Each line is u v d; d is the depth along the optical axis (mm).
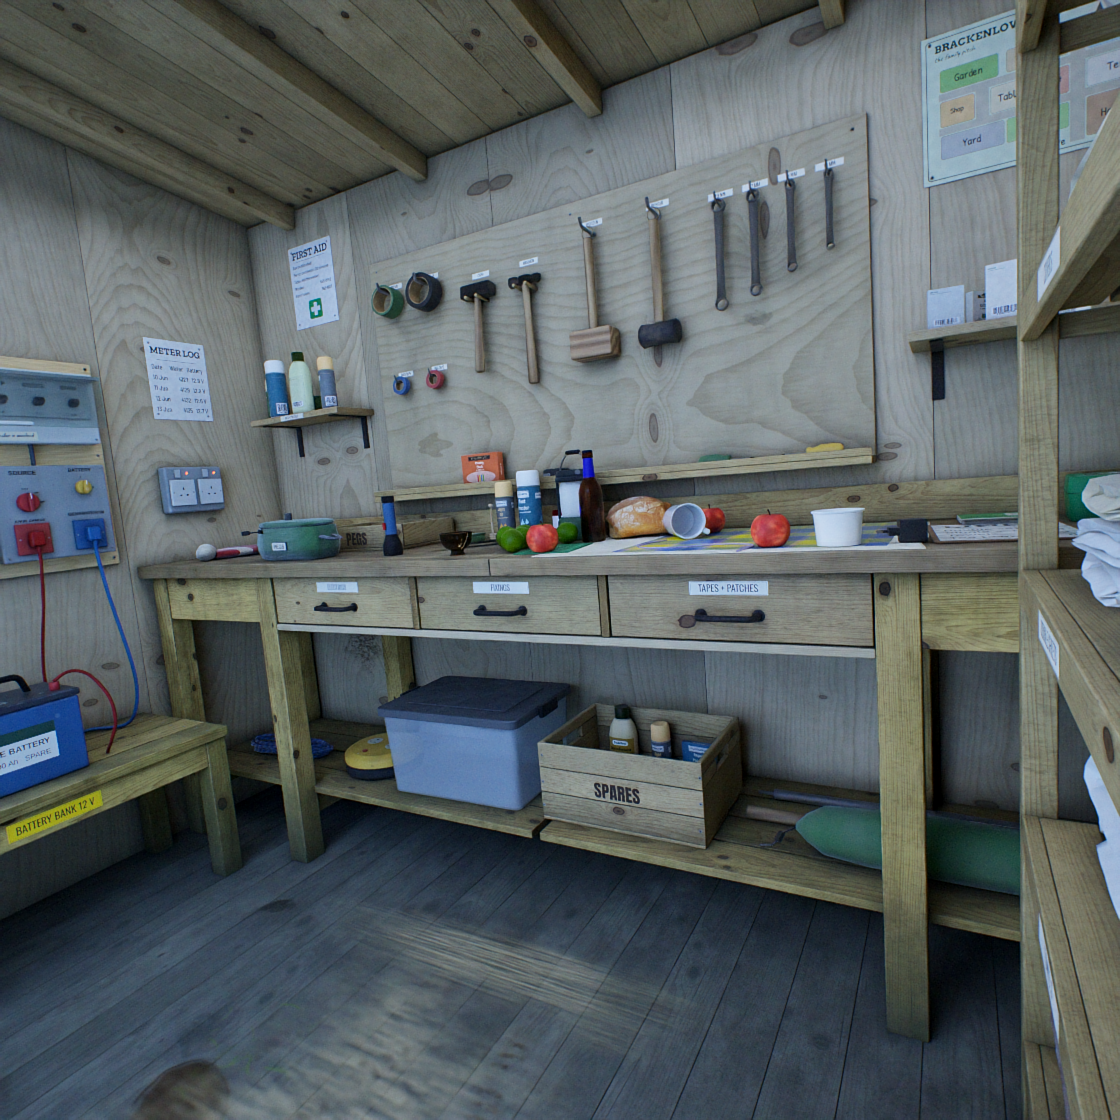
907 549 1131
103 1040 1420
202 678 2407
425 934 1676
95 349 2121
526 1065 1273
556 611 1512
